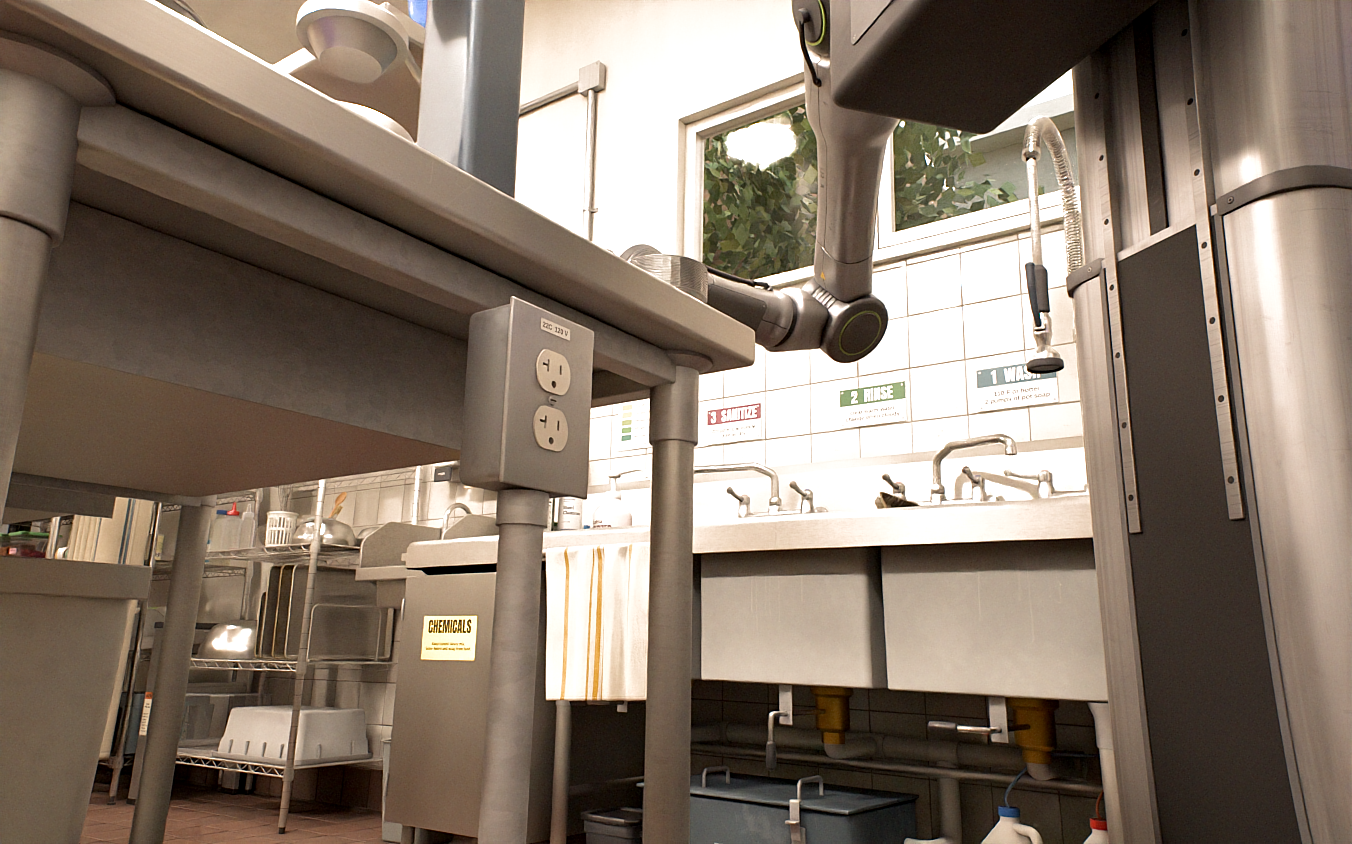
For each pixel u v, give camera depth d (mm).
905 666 2028
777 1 3328
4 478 470
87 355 649
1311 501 663
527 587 623
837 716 2337
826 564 2176
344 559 4055
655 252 1183
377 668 3792
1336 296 684
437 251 705
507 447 612
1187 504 750
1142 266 814
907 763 2412
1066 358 2515
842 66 932
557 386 656
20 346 479
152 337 685
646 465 3263
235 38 4726
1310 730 649
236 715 3642
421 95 953
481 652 2680
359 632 3731
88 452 1004
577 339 682
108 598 1405
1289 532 671
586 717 2734
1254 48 752
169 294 698
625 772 2843
